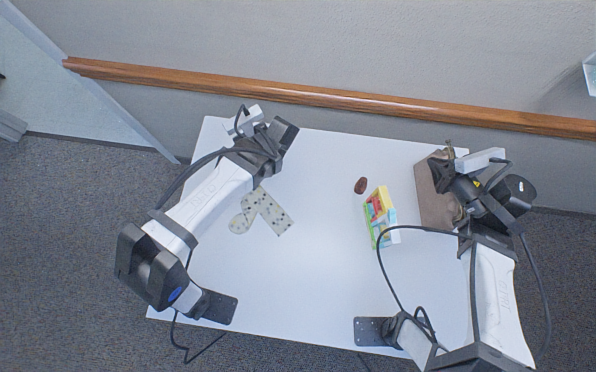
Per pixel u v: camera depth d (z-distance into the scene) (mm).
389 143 924
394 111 892
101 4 692
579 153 1019
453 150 736
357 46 702
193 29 726
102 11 712
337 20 640
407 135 1071
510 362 331
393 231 641
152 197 1688
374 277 785
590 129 835
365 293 771
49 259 1566
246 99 995
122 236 374
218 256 802
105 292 1511
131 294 1508
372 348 728
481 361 333
